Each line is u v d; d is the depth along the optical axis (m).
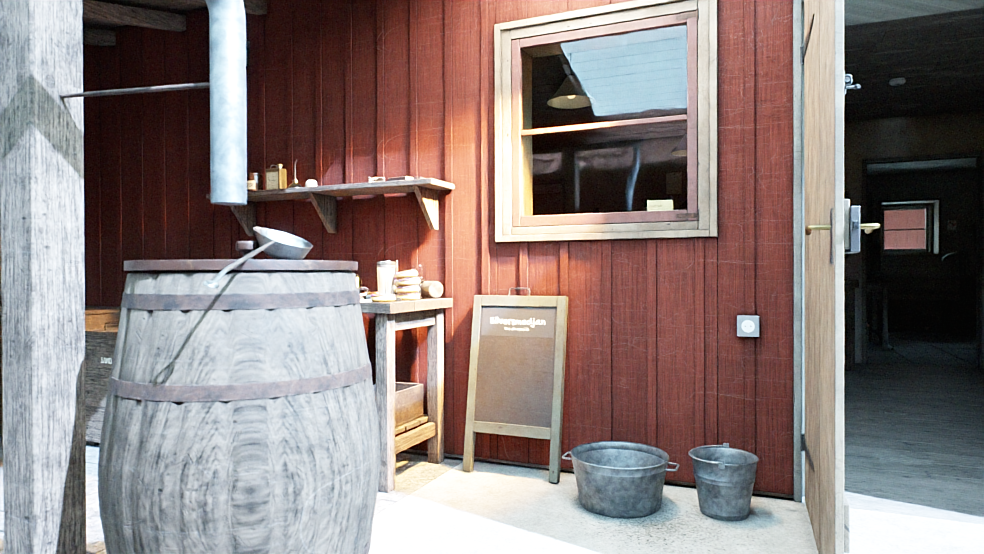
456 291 3.178
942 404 4.445
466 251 3.154
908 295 9.374
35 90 1.318
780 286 2.598
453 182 3.180
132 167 4.081
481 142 3.109
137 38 4.043
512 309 3.003
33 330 1.316
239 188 1.256
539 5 2.995
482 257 3.112
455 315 3.181
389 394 2.698
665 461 2.443
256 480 1.134
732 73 2.664
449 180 3.179
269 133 3.639
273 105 3.626
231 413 1.135
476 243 3.133
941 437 3.557
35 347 1.318
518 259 3.047
